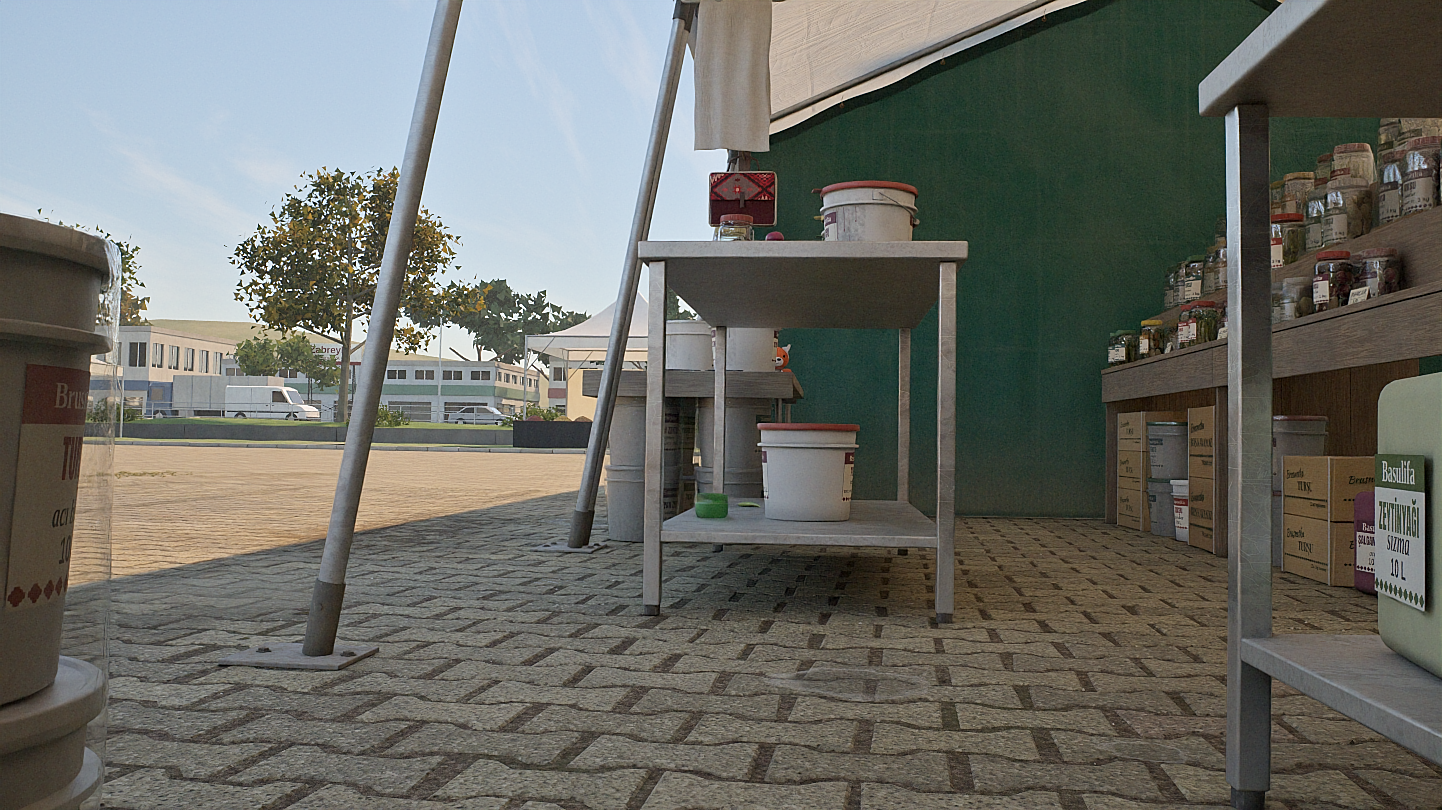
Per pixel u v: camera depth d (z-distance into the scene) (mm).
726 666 1918
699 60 3722
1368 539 2895
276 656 1875
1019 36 5874
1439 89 1135
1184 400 5500
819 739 1453
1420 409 975
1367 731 1504
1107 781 1279
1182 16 5798
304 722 1485
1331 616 2543
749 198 5719
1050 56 5853
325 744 1392
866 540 2429
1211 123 5776
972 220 5860
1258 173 1199
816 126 5939
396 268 1908
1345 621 2487
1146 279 5753
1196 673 1900
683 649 2066
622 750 1388
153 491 6951
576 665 1901
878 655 2046
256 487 7667
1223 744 1451
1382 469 1062
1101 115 5820
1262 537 1182
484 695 1669
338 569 1896
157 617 2286
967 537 4613
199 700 1595
